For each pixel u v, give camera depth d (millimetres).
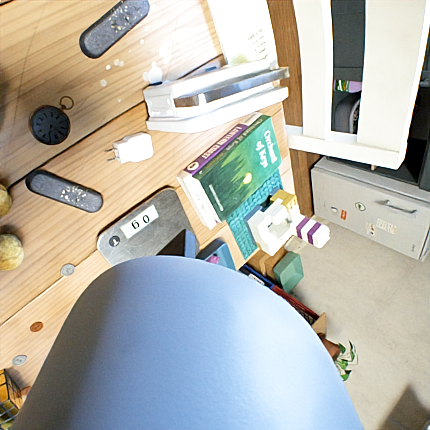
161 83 386
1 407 372
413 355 1519
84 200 377
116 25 316
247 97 352
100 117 359
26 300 395
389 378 1486
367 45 410
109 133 374
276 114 553
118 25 317
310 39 457
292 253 1814
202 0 375
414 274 1823
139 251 460
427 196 1543
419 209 1533
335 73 1489
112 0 313
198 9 377
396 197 1613
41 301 410
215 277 55
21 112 305
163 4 347
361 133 499
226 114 317
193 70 414
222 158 455
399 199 1600
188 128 308
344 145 525
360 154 513
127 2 312
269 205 647
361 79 1403
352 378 1545
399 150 461
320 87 497
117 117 374
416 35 356
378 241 1950
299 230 612
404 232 1719
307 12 429
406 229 1692
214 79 322
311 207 2338
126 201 431
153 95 344
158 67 377
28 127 315
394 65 399
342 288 1928
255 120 490
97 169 384
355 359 1605
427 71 1161
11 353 413
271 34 459
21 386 446
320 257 2155
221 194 484
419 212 1545
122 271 55
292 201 591
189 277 53
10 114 300
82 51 311
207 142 478
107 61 337
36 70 298
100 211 411
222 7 389
